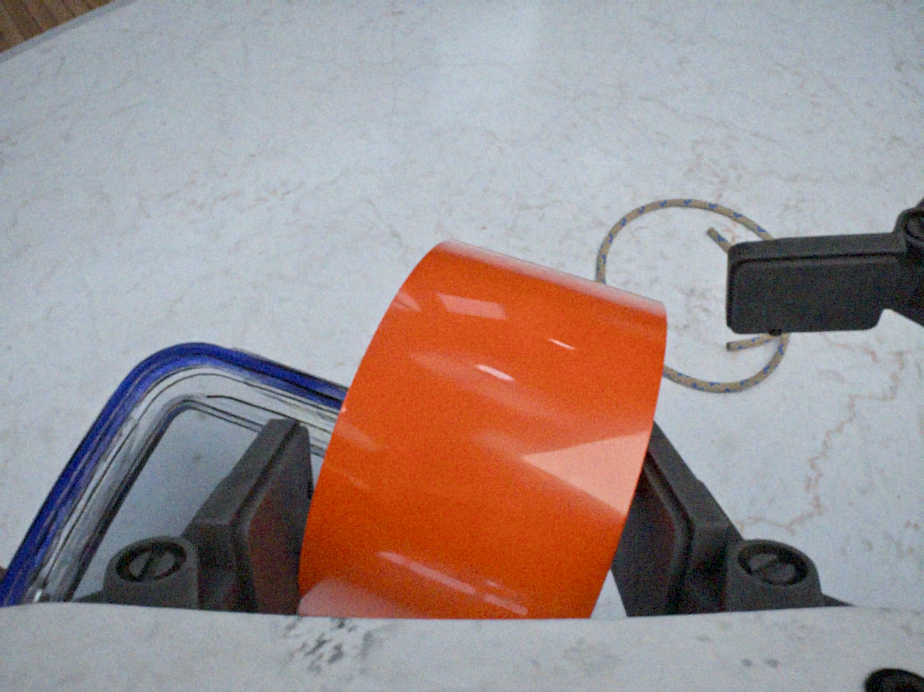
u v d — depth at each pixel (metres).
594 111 0.460
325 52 0.481
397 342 0.107
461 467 0.098
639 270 0.380
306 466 0.116
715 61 0.515
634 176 0.424
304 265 0.365
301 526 0.112
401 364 0.105
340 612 0.108
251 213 0.384
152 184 0.394
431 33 0.503
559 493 0.096
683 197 0.417
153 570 0.076
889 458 0.321
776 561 0.077
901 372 0.353
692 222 0.405
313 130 0.429
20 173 0.395
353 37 0.494
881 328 0.370
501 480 0.097
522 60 0.490
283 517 0.100
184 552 0.079
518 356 0.106
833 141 0.469
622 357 0.107
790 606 0.066
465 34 0.505
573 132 0.445
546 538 0.095
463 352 0.106
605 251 0.378
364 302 0.354
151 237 0.370
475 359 0.105
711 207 0.408
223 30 0.494
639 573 0.099
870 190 0.441
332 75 0.464
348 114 0.440
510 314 0.112
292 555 0.105
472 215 0.394
